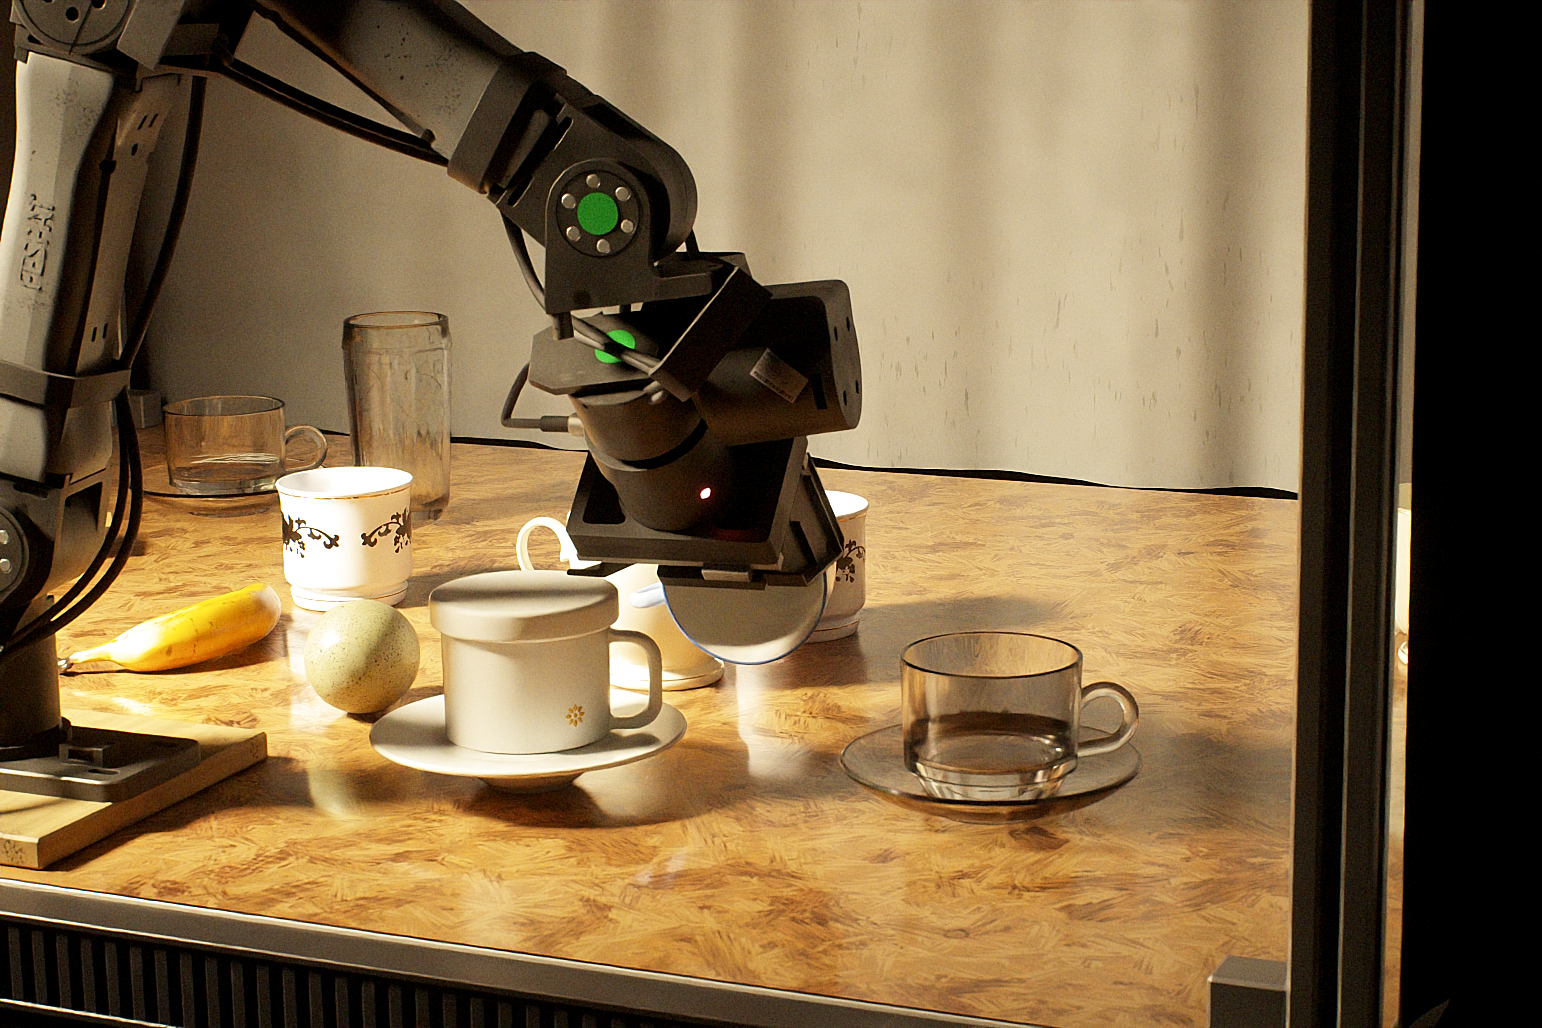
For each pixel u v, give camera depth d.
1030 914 1.246
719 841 1.347
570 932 1.233
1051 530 1.980
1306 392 1.038
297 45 2.336
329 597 1.781
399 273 2.324
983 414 2.178
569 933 1.231
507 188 1.292
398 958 1.214
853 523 1.690
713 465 1.352
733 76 2.185
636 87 2.225
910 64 2.132
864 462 2.205
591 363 1.304
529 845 1.345
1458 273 1.067
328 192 2.342
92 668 1.662
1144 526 1.988
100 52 1.318
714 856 1.326
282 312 2.386
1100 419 2.123
